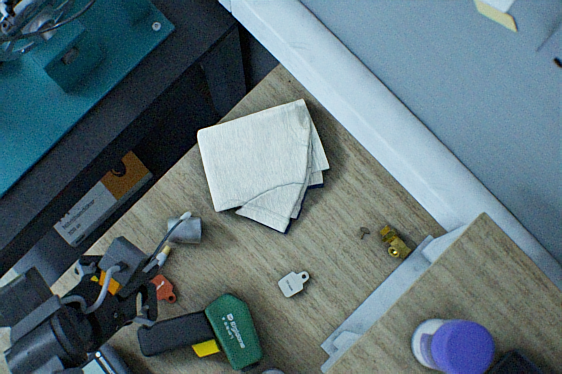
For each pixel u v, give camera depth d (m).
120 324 1.081
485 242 0.963
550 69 0.730
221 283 1.291
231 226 1.301
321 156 1.291
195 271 1.293
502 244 0.963
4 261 1.710
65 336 0.923
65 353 0.920
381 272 1.293
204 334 1.243
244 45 1.674
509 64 0.790
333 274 1.293
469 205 1.124
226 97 1.778
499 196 1.116
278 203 1.285
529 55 0.742
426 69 0.978
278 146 1.281
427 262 1.291
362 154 1.315
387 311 0.955
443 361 0.783
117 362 1.230
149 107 1.336
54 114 1.310
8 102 1.313
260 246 1.298
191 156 1.314
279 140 1.282
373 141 1.174
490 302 0.955
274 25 1.154
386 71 1.100
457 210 1.124
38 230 1.734
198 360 1.277
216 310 1.244
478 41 0.807
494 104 0.893
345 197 1.307
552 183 0.928
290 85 1.328
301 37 1.152
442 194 1.126
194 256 1.296
